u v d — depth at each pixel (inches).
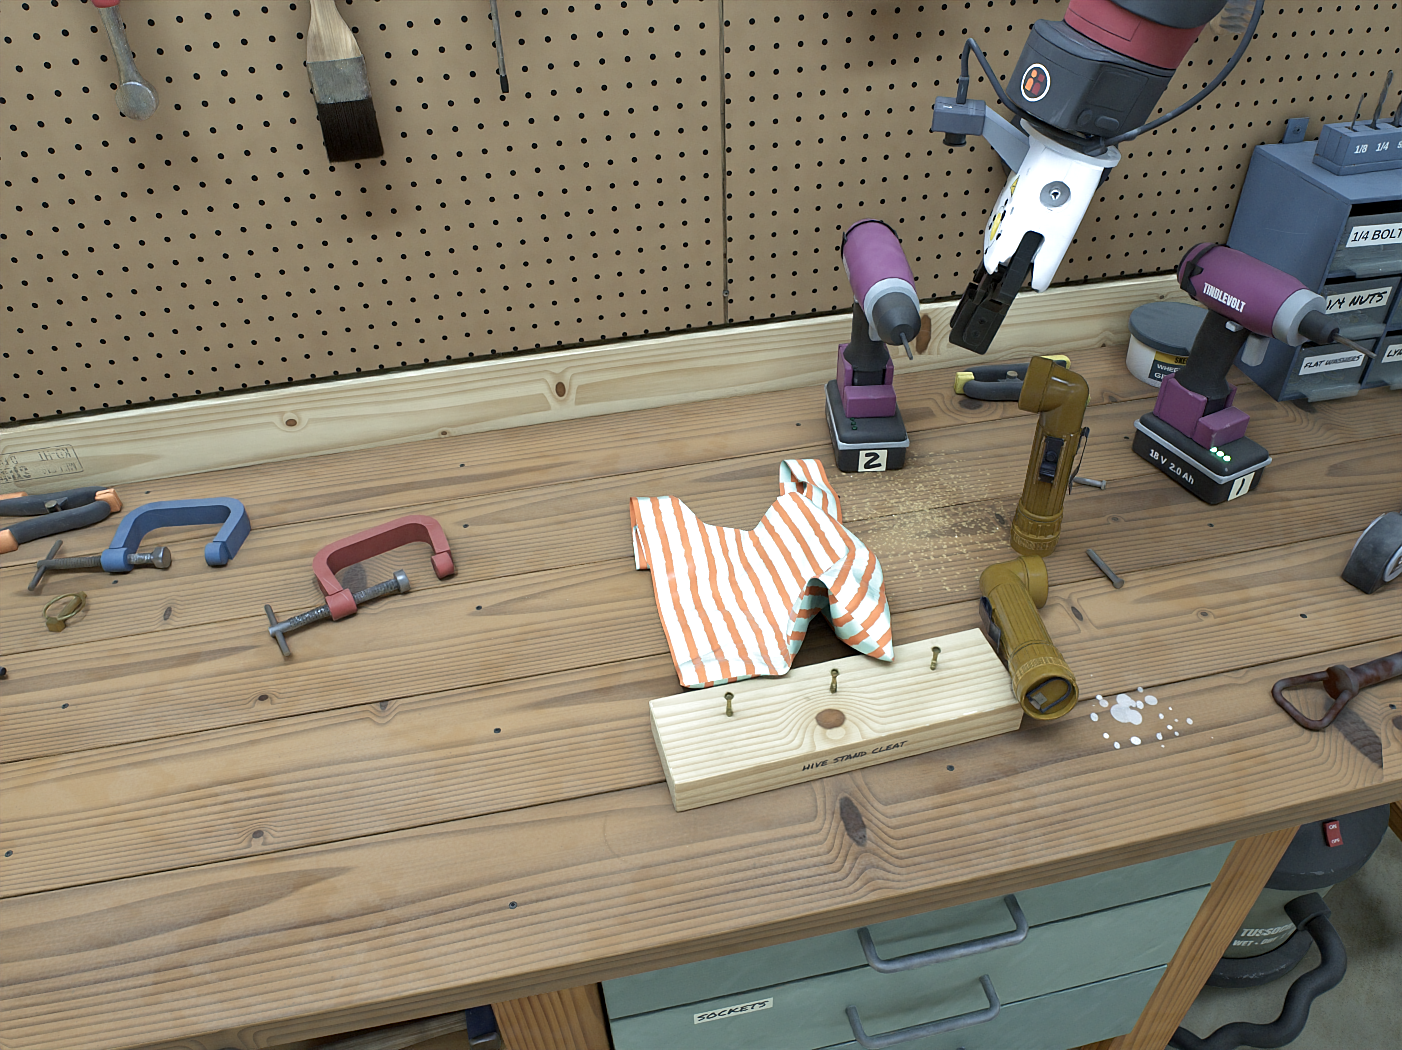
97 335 42.35
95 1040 27.05
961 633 35.80
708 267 46.24
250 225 40.91
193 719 35.77
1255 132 47.41
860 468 45.30
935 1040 40.39
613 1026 34.08
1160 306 51.21
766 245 46.14
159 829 32.27
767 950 32.91
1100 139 26.97
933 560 41.00
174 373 44.12
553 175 42.22
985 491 44.29
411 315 44.77
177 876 30.94
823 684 34.21
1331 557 40.36
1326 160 44.85
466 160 41.12
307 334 44.31
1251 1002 61.83
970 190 46.44
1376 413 48.02
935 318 50.09
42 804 33.09
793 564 40.02
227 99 37.83
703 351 48.63
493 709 35.77
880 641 34.17
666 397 49.81
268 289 42.71
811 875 30.45
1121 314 52.19
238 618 39.75
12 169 37.67
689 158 42.94
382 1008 28.16
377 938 29.26
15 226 38.96
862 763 33.18
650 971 32.24
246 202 40.32
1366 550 38.05
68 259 40.18
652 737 34.63
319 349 44.86
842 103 42.76
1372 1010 60.99
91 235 39.81
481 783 33.37
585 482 45.66
